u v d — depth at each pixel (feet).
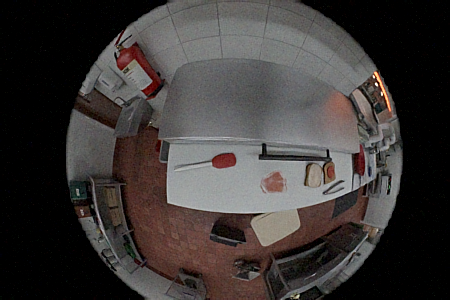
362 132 1.051
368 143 1.117
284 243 3.582
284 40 0.664
